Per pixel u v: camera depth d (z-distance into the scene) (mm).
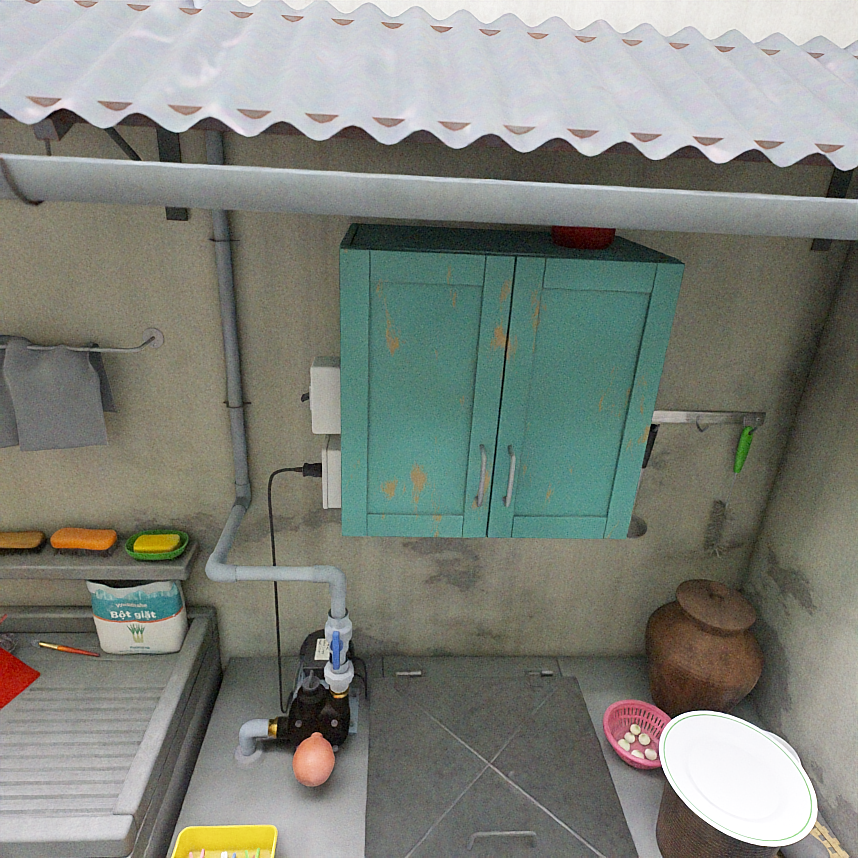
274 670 1525
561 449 1030
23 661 1374
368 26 926
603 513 1087
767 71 931
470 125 728
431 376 964
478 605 1540
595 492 1069
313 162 1105
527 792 1238
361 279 891
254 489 1371
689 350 1293
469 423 1001
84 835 989
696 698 1348
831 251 1224
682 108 831
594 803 1227
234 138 1083
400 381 965
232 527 1239
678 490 1434
